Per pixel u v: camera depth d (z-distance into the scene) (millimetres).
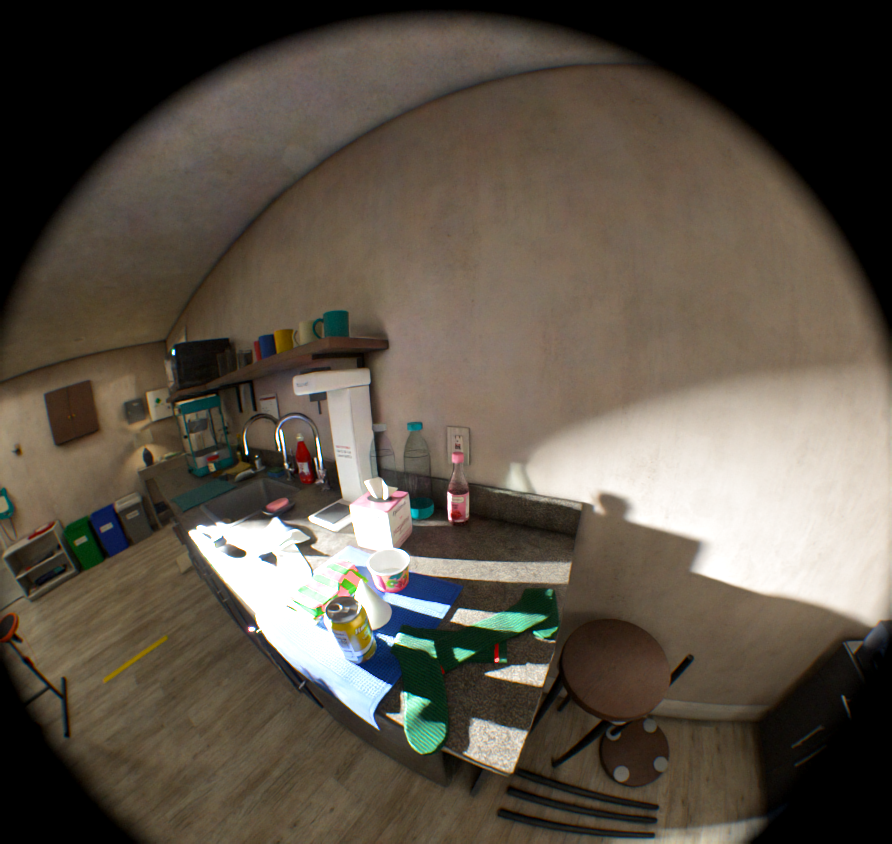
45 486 1058
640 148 239
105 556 1688
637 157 258
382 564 596
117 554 1767
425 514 816
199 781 449
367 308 766
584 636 646
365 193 590
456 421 774
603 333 505
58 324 580
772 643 431
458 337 676
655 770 509
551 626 433
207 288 1256
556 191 397
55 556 1057
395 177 530
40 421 926
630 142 241
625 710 417
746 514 442
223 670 1021
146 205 366
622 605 710
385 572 593
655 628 670
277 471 1218
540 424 663
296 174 613
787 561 382
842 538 251
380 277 702
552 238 461
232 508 1084
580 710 888
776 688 417
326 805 535
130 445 2046
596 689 489
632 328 467
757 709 468
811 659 318
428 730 277
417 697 325
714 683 585
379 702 320
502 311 596
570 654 600
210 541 697
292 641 408
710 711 601
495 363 658
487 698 324
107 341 1330
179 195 430
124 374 1794
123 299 908
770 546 412
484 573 594
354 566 605
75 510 1428
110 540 1702
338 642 350
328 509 856
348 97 291
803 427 296
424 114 381
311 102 275
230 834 301
